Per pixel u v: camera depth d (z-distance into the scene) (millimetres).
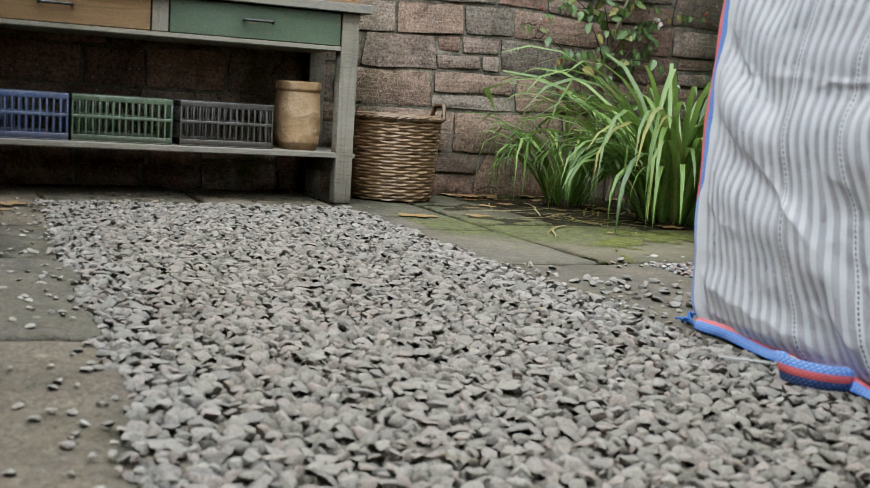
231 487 1115
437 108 4863
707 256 2093
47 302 1988
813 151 1725
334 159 4167
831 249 1703
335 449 1299
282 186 4620
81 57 4241
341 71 4111
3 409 1340
